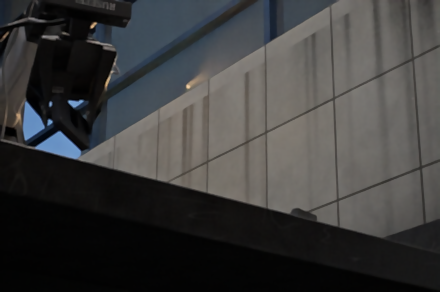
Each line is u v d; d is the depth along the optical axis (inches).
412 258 38.26
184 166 66.98
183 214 32.39
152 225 31.60
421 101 50.62
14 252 34.26
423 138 49.88
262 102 61.60
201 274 36.65
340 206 53.59
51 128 93.84
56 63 56.27
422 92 50.71
